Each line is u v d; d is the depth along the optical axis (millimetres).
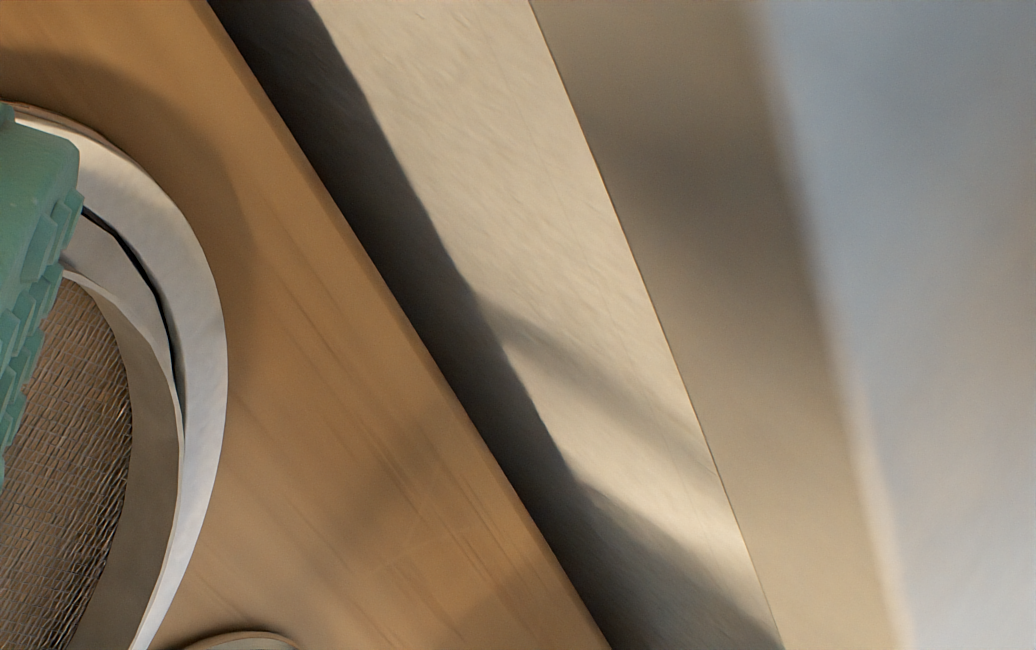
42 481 261
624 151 134
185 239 251
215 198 259
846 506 167
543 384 357
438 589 369
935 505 173
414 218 323
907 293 140
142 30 230
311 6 265
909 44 117
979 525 187
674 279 150
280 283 280
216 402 275
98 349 260
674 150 128
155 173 248
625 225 147
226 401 277
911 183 129
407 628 369
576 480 406
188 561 292
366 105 287
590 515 426
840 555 181
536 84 231
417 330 393
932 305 145
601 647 441
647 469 355
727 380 162
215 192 258
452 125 267
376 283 298
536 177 261
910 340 146
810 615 210
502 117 250
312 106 308
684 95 119
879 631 194
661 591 441
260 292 278
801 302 135
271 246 274
